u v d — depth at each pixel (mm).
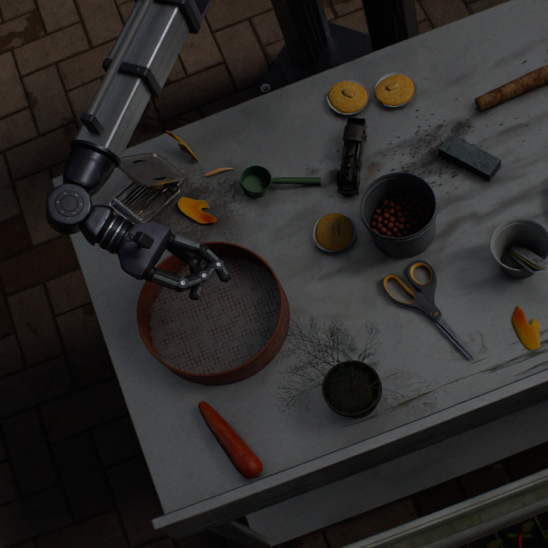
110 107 1719
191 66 3077
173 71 3084
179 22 1773
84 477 2709
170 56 1782
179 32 1785
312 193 1929
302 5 2610
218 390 1832
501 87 1907
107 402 2768
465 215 1864
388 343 1809
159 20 1752
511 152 1890
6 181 3053
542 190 1855
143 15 1720
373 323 1825
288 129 1983
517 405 1722
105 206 1684
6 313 2908
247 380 1829
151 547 2616
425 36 2001
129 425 2736
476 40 1980
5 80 3178
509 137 1900
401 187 1835
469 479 2540
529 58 1948
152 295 1889
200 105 3029
